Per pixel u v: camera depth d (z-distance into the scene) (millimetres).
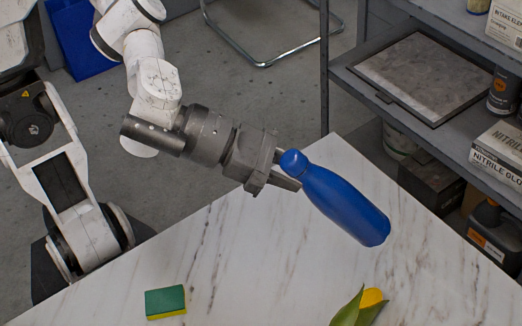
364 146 2285
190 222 1355
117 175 2470
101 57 2895
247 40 3020
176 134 883
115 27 1059
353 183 1388
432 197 1906
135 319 1201
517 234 1723
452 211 2034
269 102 2688
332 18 3056
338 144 1476
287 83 2765
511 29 1311
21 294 2121
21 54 1169
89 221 1421
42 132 1337
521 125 1722
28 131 1314
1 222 2356
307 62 2856
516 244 1701
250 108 2672
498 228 1742
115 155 2550
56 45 2912
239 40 3026
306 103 2660
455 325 1130
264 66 2840
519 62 1308
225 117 924
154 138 870
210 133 899
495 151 1572
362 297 1124
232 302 1207
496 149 1576
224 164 933
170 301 1194
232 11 3210
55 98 1346
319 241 1287
